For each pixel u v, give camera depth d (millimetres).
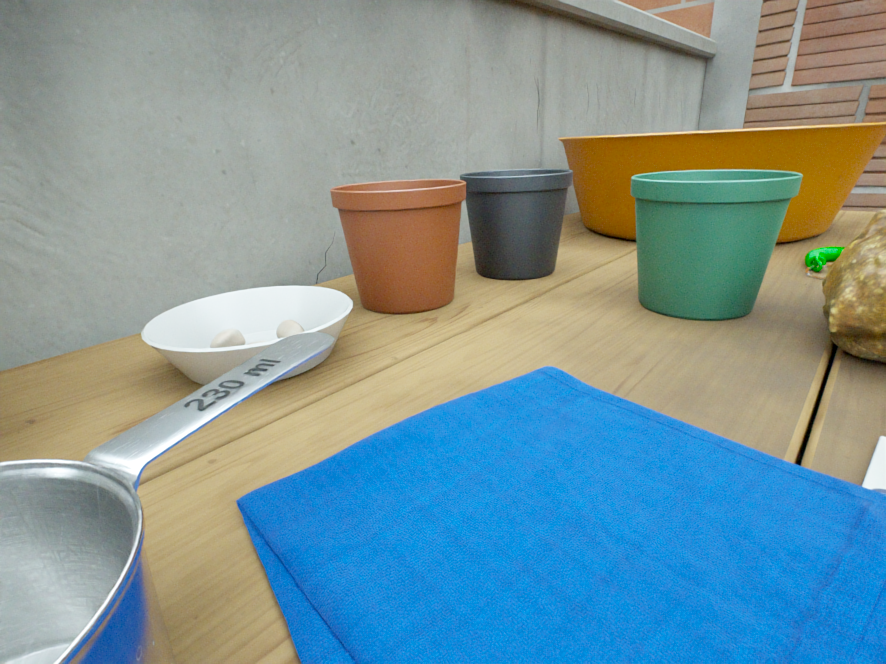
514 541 143
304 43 419
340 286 434
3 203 296
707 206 283
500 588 128
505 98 639
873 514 144
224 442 211
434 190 318
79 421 230
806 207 481
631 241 559
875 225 263
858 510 146
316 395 245
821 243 508
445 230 339
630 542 141
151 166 351
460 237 629
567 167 798
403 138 522
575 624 118
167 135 355
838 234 545
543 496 160
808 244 506
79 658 69
